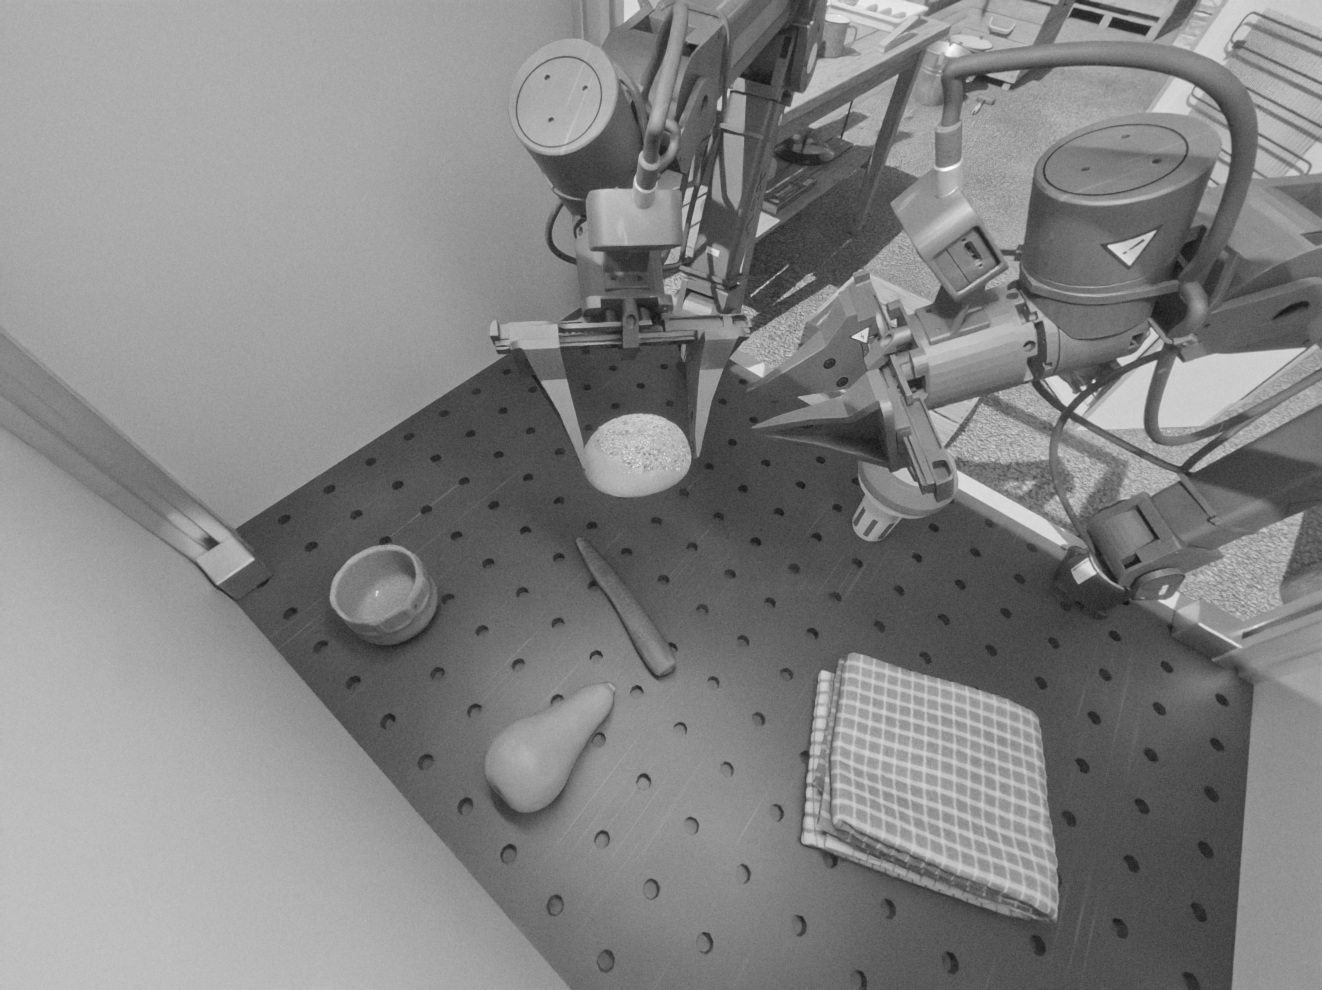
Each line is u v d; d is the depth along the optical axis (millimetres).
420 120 490
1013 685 523
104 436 393
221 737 236
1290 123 1216
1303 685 492
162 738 194
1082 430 1768
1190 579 1454
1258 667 529
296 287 481
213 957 130
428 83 479
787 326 1977
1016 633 556
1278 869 419
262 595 520
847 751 422
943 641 545
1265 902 413
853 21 1755
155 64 343
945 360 283
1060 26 3949
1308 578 1393
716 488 637
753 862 423
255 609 511
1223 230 207
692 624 535
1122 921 419
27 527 249
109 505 413
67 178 339
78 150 337
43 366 356
